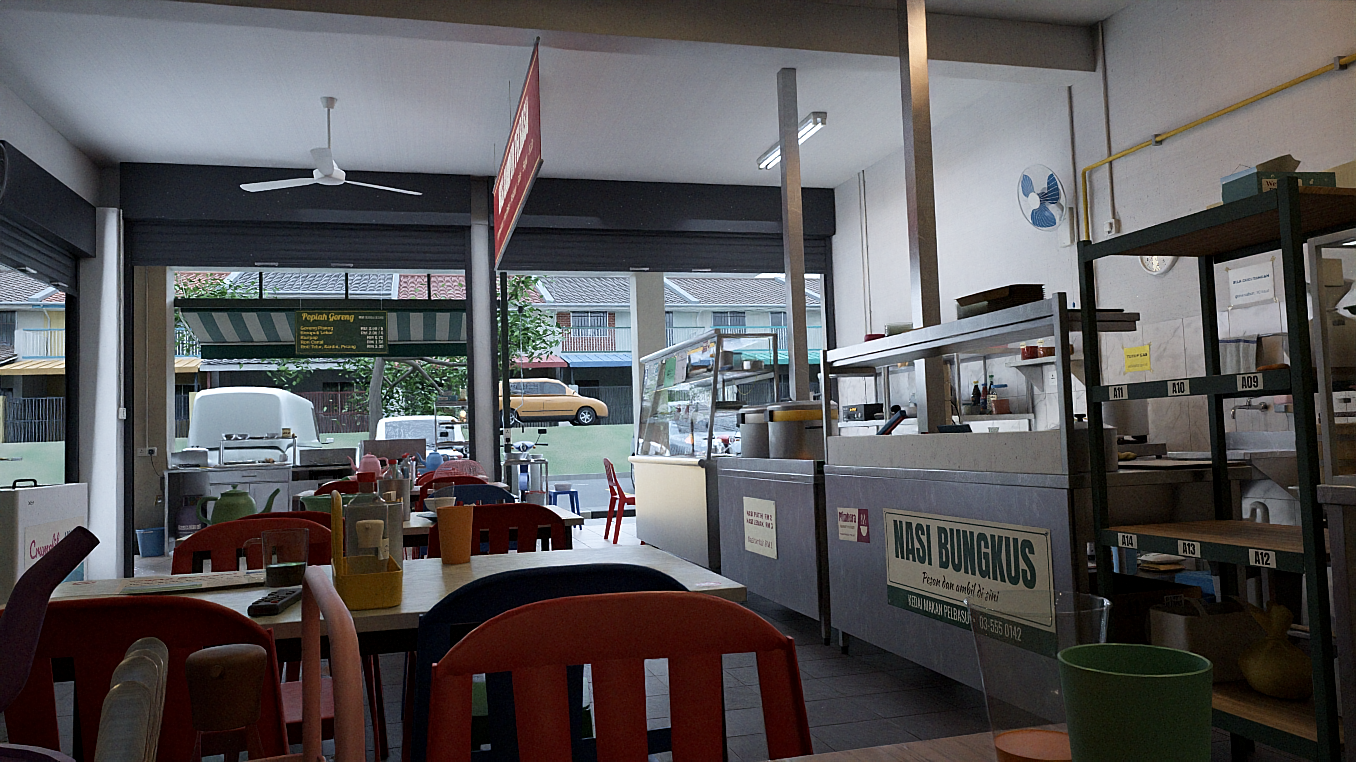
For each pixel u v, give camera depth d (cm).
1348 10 423.8
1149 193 540.5
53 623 111.9
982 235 700.5
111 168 797.0
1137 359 551.7
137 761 27.8
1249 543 226.5
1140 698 48.4
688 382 686.7
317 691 59.7
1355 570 197.4
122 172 780.5
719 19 520.6
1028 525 293.2
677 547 682.5
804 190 935.9
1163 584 308.3
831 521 433.8
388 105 674.9
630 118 719.7
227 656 53.0
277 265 816.6
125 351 782.7
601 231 893.6
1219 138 492.9
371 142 754.9
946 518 338.4
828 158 842.2
